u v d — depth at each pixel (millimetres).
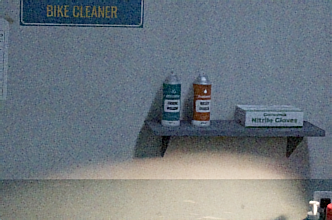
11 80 2563
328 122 2692
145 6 2567
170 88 2492
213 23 2598
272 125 2514
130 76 2600
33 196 2632
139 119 2626
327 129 2696
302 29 2631
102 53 2578
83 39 2565
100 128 2618
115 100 2608
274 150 2689
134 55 2590
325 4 2625
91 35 2565
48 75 2572
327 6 2627
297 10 2619
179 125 2531
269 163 2695
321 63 2656
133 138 2634
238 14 2602
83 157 2628
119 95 2606
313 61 2652
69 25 2549
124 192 2661
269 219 2727
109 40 2574
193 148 2660
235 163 2683
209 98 2517
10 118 2583
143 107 2621
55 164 2622
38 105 2585
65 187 2638
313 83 2665
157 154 2651
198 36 2600
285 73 2650
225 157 2676
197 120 2522
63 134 2609
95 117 2610
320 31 2638
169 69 2609
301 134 2497
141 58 2593
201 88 2502
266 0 2603
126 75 2598
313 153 2705
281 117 2513
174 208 2687
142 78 2605
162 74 2609
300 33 2633
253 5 2602
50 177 2628
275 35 2625
